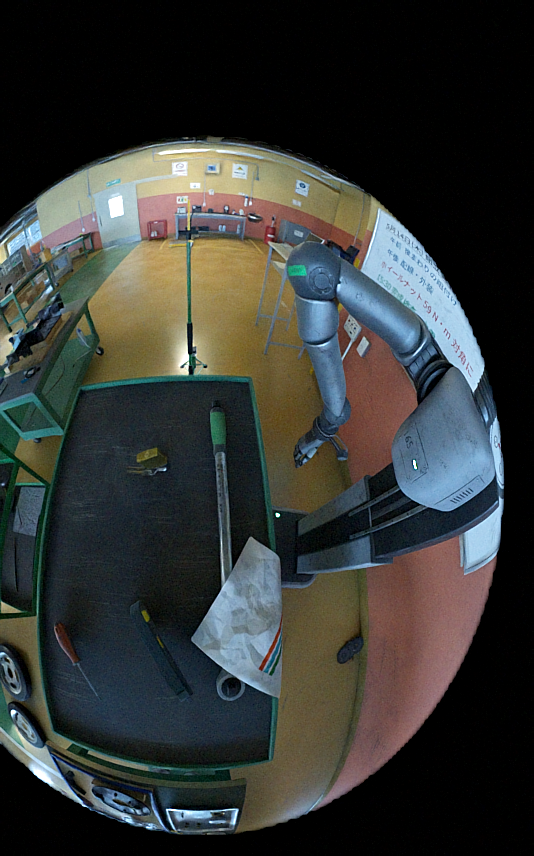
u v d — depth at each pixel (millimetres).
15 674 787
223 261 3062
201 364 1767
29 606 927
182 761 200
